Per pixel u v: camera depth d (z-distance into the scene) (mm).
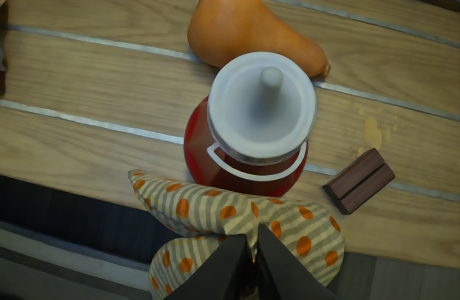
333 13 355
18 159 329
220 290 84
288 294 82
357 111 341
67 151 331
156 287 168
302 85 145
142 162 331
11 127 334
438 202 329
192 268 140
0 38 347
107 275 890
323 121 339
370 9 358
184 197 140
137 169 198
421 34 354
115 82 342
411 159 335
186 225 138
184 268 144
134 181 170
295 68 145
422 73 348
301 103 144
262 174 196
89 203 1063
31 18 351
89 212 1059
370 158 313
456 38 355
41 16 351
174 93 341
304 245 134
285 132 142
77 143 332
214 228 127
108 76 342
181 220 137
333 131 338
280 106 132
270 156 140
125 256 939
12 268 790
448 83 348
